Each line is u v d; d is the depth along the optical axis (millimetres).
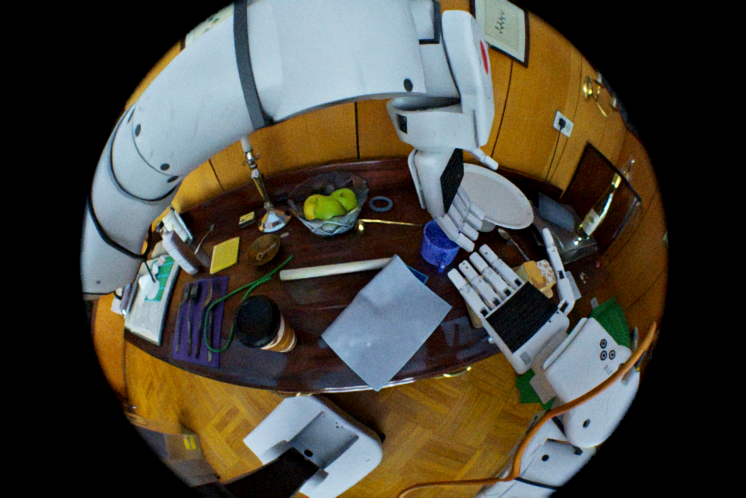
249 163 332
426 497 429
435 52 54
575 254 384
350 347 309
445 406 883
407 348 311
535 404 743
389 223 490
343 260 423
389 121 436
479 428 746
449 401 901
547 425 54
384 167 515
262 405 845
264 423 532
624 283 481
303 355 302
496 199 424
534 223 446
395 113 120
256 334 214
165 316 298
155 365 725
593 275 376
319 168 484
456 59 51
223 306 345
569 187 648
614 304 384
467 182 463
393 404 916
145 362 672
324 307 359
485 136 99
